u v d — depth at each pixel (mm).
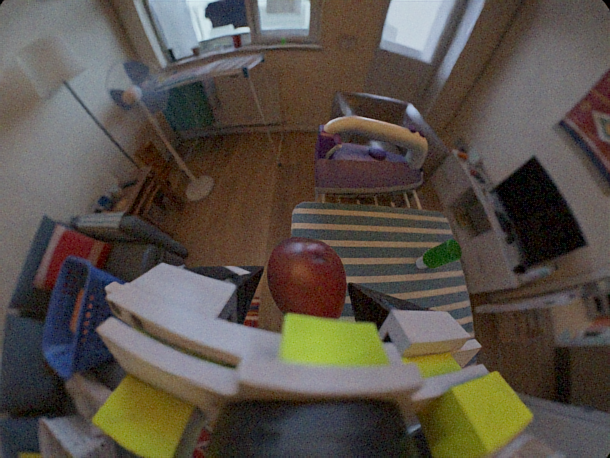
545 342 702
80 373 319
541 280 566
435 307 227
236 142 1770
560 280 421
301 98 1487
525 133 622
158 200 1317
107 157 863
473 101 1041
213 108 1103
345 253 268
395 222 297
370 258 265
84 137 615
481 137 1069
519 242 697
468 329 204
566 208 359
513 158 781
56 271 377
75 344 265
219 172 1544
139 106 603
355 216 300
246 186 1460
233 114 1550
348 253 268
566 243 361
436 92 1208
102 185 864
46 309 323
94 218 607
